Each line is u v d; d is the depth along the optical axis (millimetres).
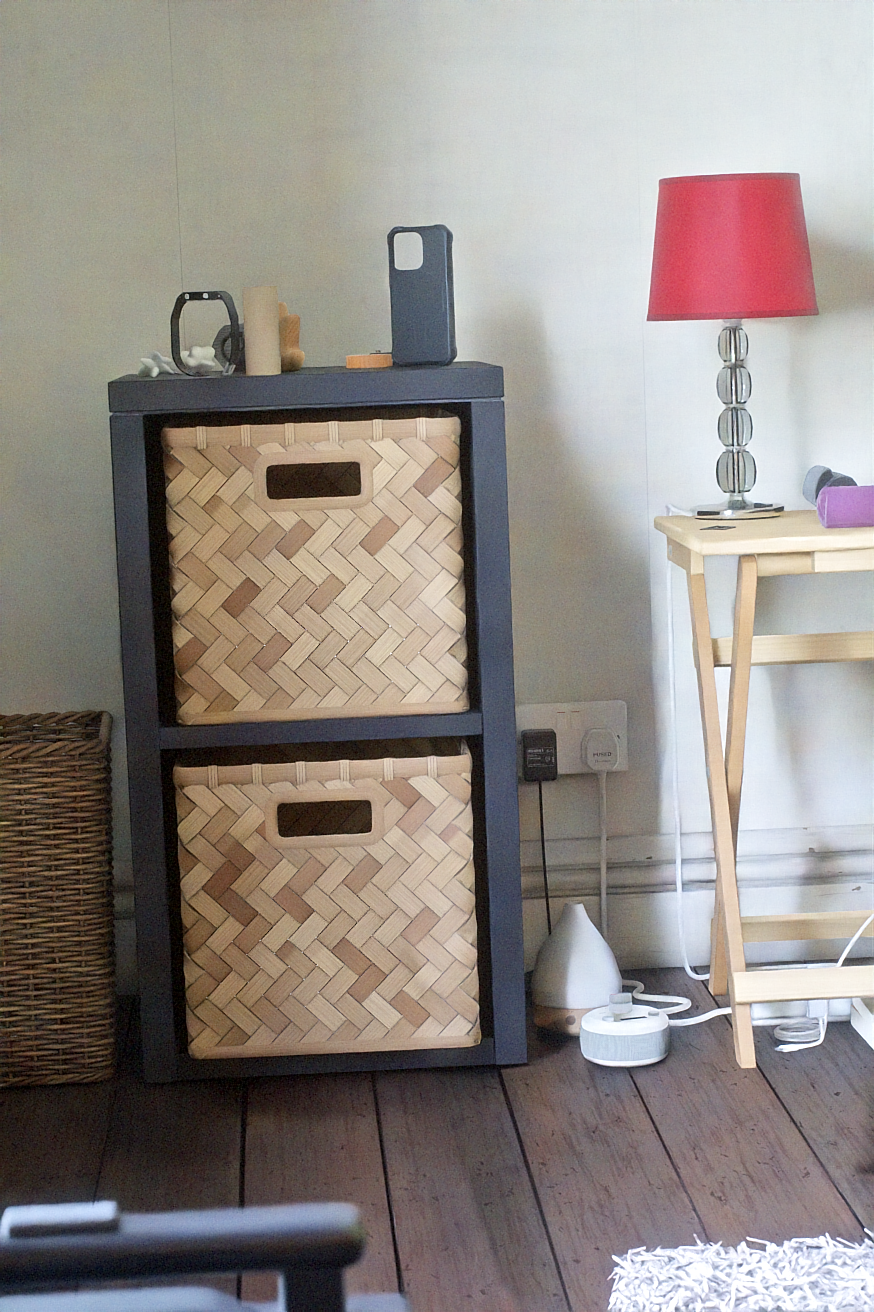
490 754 3089
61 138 3432
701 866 3570
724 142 3481
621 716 3524
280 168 3452
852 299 3514
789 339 3515
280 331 3175
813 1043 3187
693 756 3570
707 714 3263
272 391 3027
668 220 3252
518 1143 2866
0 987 3120
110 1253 852
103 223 3447
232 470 3042
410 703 3084
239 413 3412
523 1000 3123
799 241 3246
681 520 3317
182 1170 2817
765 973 3137
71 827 3103
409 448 3052
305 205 3459
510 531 3522
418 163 3461
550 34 3453
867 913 3423
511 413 3505
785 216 3229
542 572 3531
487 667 3077
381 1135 2916
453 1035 3092
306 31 3434
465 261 3479
